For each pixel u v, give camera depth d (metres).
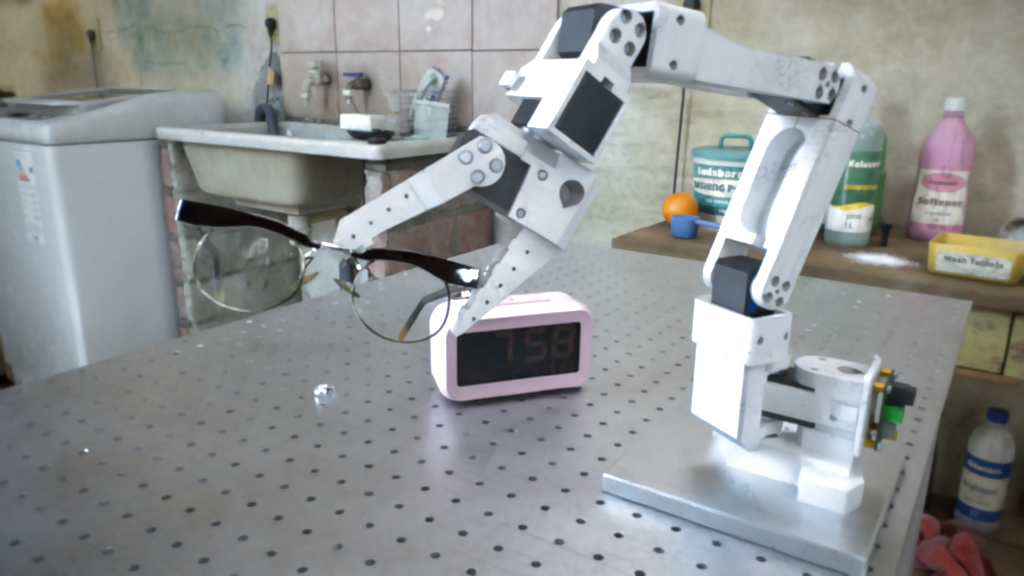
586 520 0.448
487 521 0.446
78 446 0.529
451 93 2.071
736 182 1.464
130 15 2.869
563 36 0.364
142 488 0.476
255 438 0.544
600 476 0.498
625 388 0.641
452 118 2.088
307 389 0.630
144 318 2.267
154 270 2.268
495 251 1.143
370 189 1.737
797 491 0.458
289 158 1.889
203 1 2.605
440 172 0.331
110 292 2.168
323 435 0.550
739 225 0.449
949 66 1.411
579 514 0.455
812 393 0.451
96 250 2.115
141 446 0.530
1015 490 1.506
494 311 0.598
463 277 0.353
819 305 0.888
